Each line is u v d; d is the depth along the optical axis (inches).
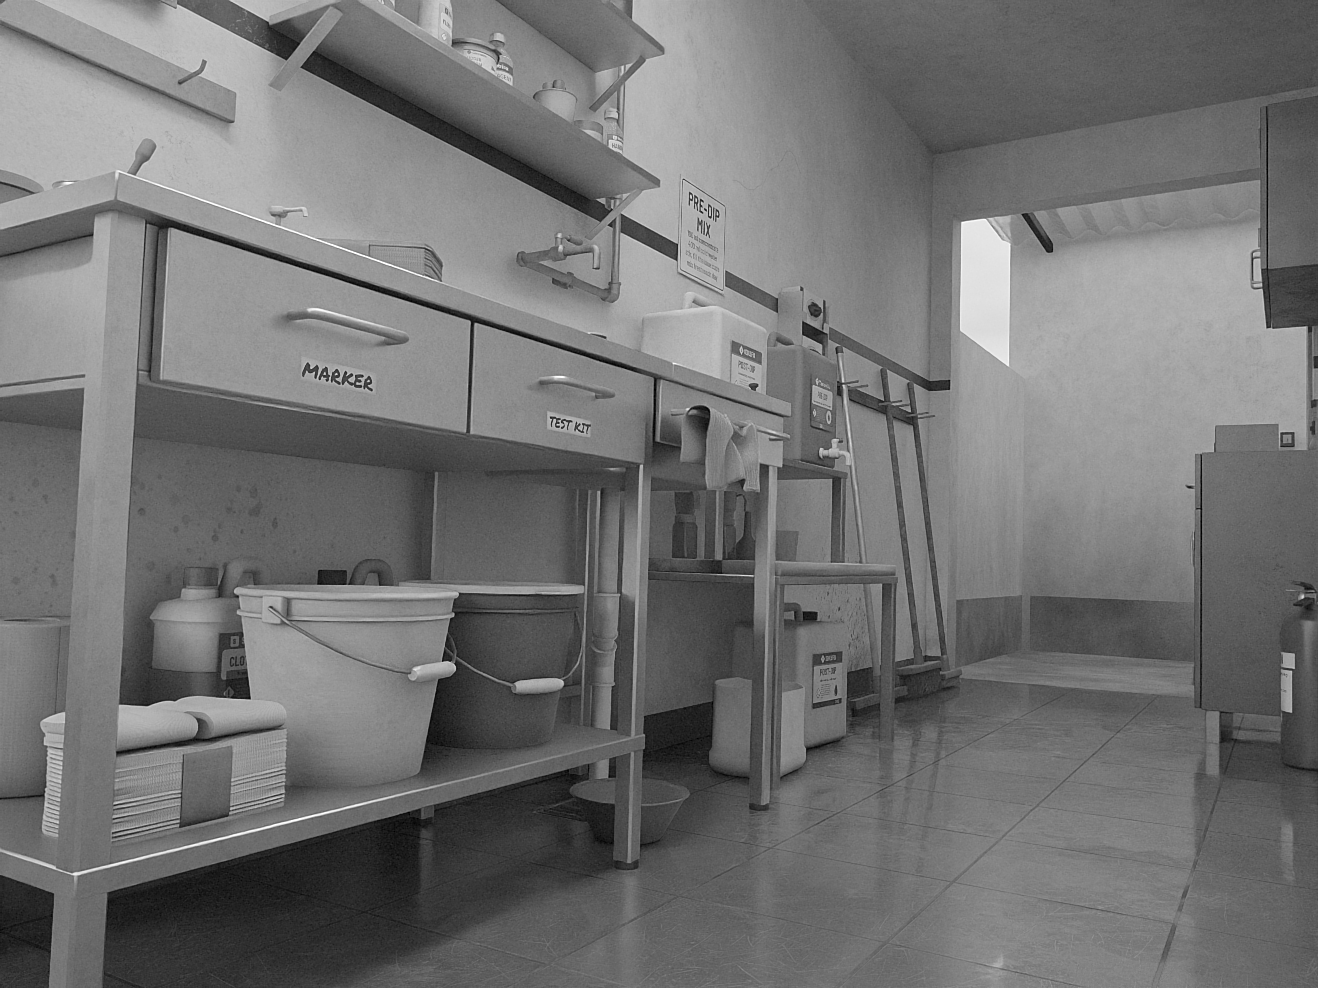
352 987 48.32
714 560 98.60
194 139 63.78
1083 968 53.24
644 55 96.72
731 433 72.21
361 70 74.17
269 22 68.27
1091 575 252.74
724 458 71.37
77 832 36.93
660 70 111.15
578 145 86.58
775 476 86.95
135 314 38.73
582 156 88.94
